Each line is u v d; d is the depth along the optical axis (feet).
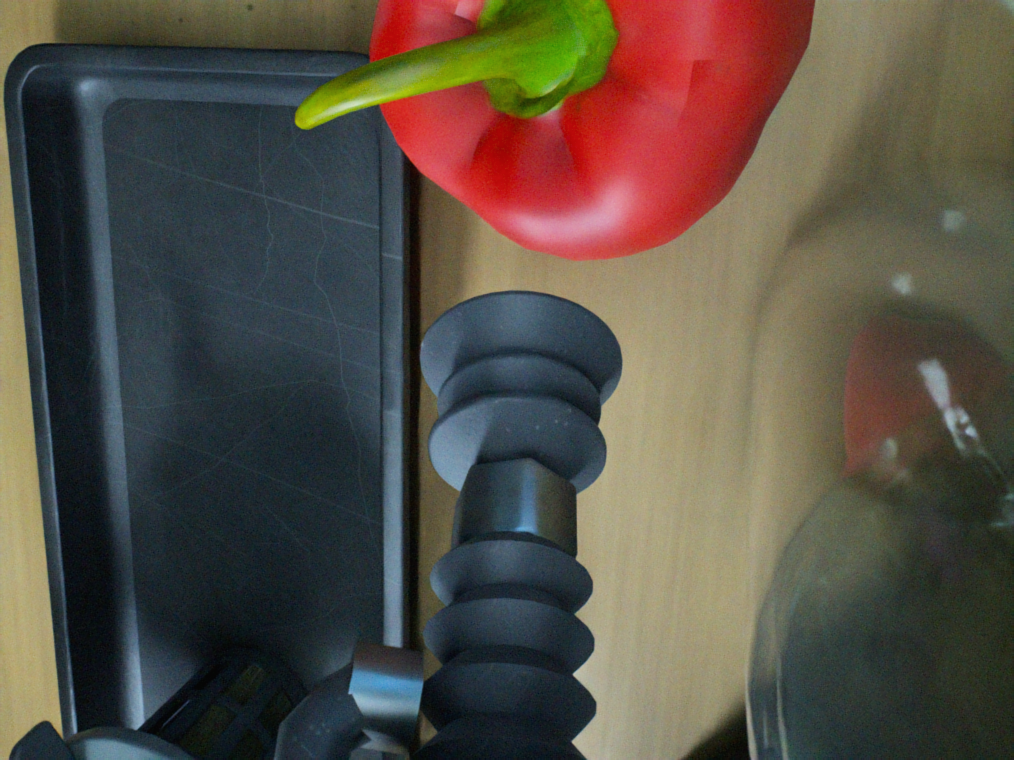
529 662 0.243
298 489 0.846
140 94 0.810
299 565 0.863
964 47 0.622
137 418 0.886
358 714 0.239
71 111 0.820
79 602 0.892
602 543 0.778
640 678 0.793
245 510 0.869
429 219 0.766
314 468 0.835
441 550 0.828
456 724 0.239
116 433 0.894
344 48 0.759
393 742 0.243
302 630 0.877
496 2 0.519
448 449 0.318
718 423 0.727
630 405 0.746
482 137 0.538
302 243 0.792
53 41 0.844
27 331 0.820
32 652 1.014
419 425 0.809
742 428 0.721
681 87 0.461
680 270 0.711
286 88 0.759
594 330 0.338
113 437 0.895
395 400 0.720
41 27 0.845
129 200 0.838
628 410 0.747
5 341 0.934
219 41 0.792
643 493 0.758
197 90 0.789
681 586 0.764
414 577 0.842
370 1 0.744
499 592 0.260
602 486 0.767
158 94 0.804
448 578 0.277
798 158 0.669
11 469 0.968
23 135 0.780
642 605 0.778
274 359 0.825
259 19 0.777
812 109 0.659
